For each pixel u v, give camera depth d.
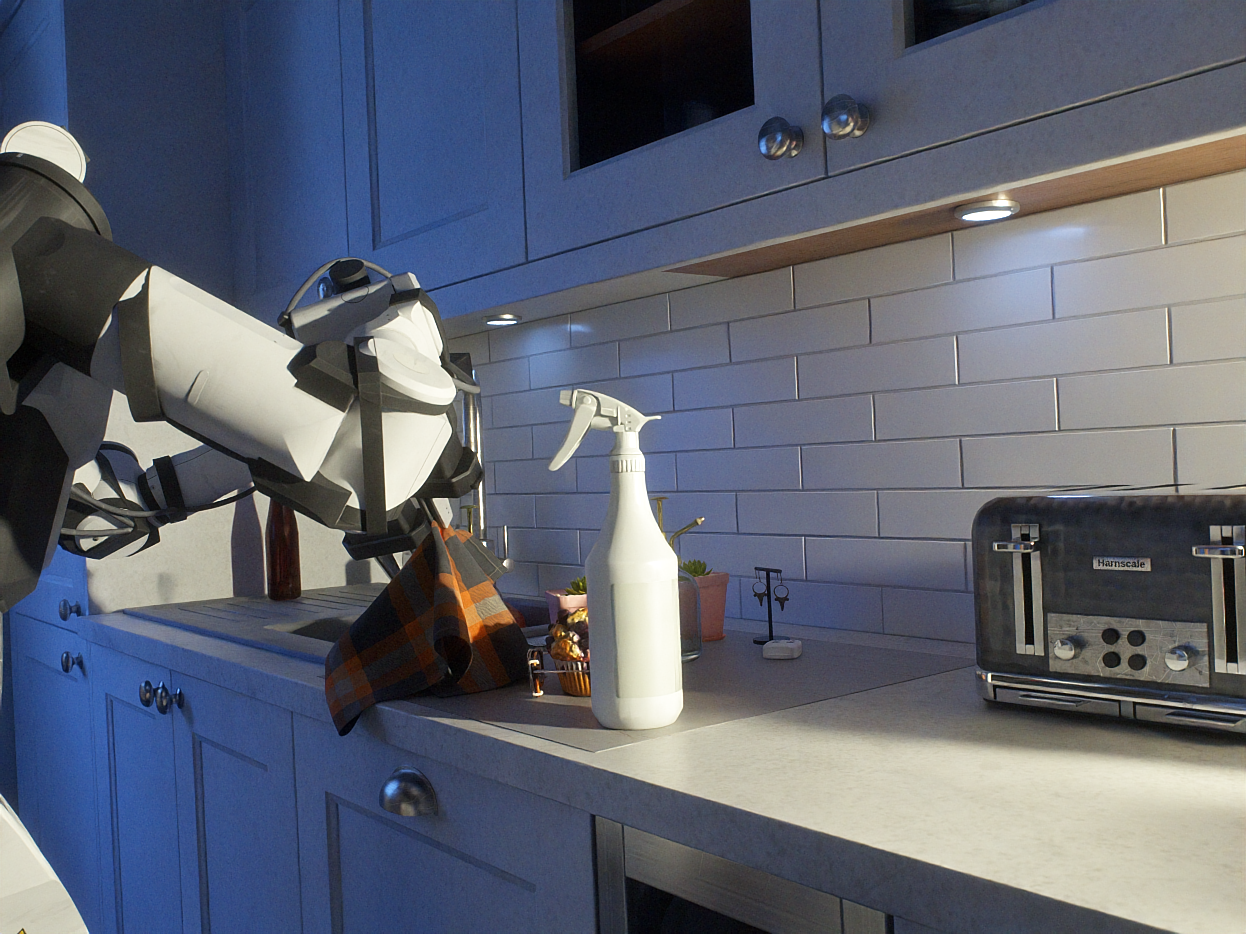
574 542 2.031
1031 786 0.807
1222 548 0.871
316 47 2.000
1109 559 0.962
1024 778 0.828
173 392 0.802
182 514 1.389
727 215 1.228
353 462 0.855
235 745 1.572
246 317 0.836
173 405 0.809
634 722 1.022
